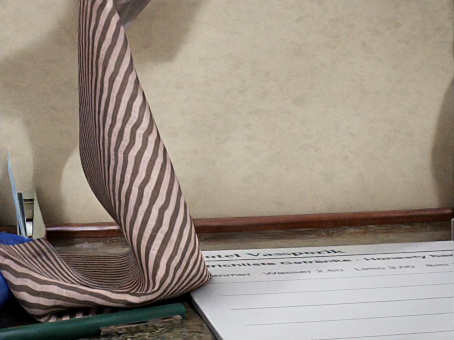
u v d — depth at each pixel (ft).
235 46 2.347
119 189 1.505
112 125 1.537
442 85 2.480
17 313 1.488
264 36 2.364
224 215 2.347
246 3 2.352
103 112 1.559
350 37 2.417
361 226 2.364
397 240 2.149
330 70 2.406
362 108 2.428
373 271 1.742
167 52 2.307
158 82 2.304
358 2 2.421
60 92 2.249
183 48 2.316
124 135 1.520
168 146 2.312
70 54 2.253
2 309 1.514
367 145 2.433
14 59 2.223
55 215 2.251
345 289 1.595
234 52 2.346
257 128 2.363
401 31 2.450
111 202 1.542
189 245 1.483
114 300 1.396
